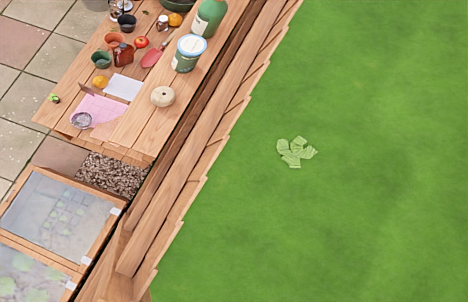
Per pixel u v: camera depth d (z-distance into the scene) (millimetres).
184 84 1123
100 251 2148
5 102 2437
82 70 1559
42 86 2471
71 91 1529
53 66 2517
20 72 2506
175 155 1303
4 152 2330
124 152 1447
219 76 1397
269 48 669
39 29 2608
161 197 681
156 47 1591
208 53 1156
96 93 1526
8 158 2318
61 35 2594
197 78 1129
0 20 2633
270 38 723
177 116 1091
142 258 649
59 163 2306
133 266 645
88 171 2295
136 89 1529
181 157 705
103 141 1463
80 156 2319
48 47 2564
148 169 2297
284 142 2364
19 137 2360
